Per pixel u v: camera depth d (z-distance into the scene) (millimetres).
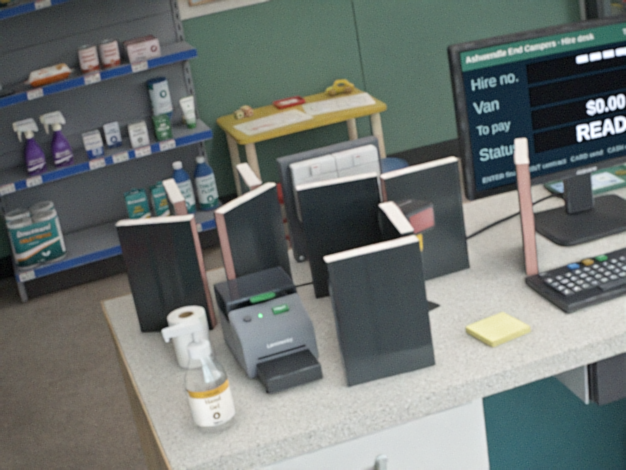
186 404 1823
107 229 5026
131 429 3688
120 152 4754
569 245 2158
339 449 1735
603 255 2057
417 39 5330
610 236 2182
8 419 3868
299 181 2175
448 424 1786
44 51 4704
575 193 2253
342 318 1746
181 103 4873
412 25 5293
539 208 2358
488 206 2405
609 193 2385
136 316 2157
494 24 5429
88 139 4706
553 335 1856
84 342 4338
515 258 2148
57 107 4824
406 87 5410
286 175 2188
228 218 1962
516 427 2630
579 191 2254
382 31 5256
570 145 2171
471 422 1799
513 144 2128
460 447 1811
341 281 1721
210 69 5052
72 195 5006
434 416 1771
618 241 2156
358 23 5201
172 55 4664
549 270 2041
